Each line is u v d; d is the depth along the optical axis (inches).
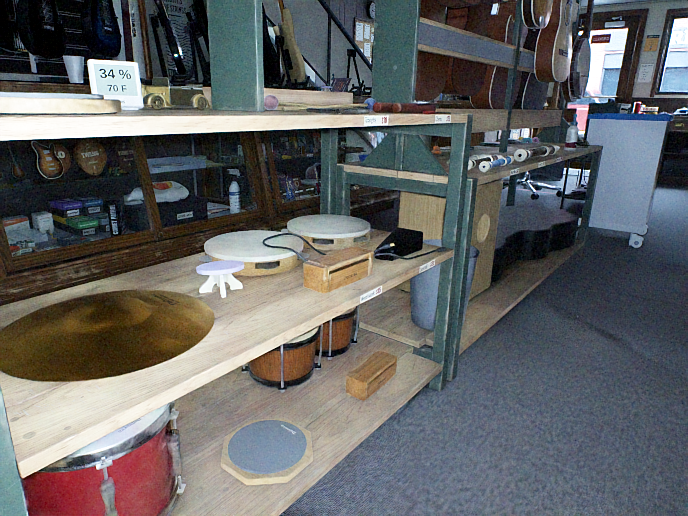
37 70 94.67
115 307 33.22
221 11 37.28
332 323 58.34
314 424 47.47
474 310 74.83
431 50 60.46
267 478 39.64
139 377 28.10
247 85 37.34
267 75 126.90
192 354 30.77
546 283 98.51
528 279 88.87
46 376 27.71
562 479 46.59
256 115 28.13
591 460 49.20
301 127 31.20
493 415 56.01
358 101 149.55
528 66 88.12
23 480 31.52
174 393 27.39
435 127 53.52
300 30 158.33
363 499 43.69
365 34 256.62
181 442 44.55
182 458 42.57
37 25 79.46
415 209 76.07
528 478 46.62
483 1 64.16
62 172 93.12
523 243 98.12
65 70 98.58
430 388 61.06
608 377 64.50
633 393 61.00
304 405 50.41
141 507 34.32
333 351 59.78
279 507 37.78
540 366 66.85
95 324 31.55
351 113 38.08
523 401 58.81
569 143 94.61
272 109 43.31
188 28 109.31
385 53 55.31
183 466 41.64
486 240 77.85
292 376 53.05
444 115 46.37
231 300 39.22
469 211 56.02
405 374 56.64
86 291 40.36
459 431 53.12
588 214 113.97
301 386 53.78
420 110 47.88
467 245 57.58
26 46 78.43
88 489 31.60
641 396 60.40
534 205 176.79
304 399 51.42
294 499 39.23
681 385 63.02
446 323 57.51
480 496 44.33
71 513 31.82
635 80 253.64
